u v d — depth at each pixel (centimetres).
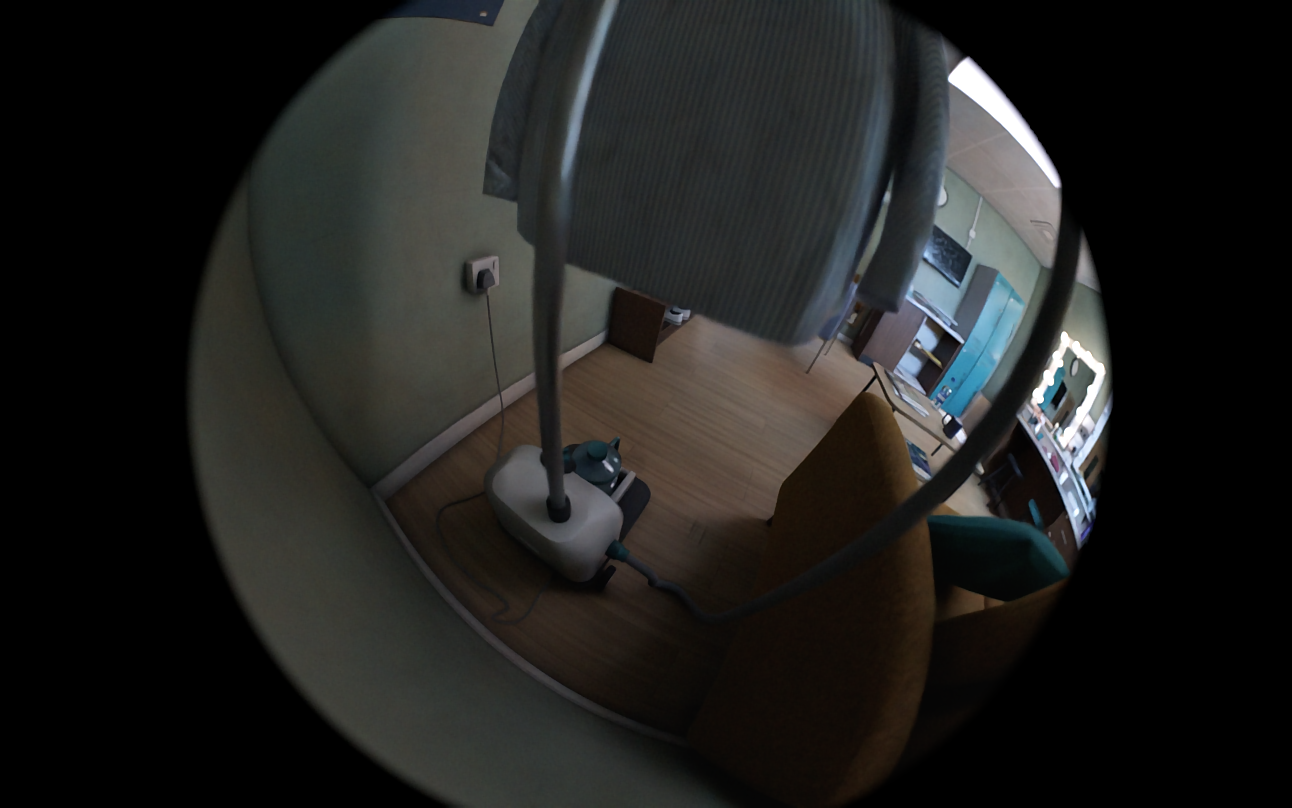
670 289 27.2
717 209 20.8
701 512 82.9
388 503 55.9
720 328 198.2
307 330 24.8
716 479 94.3
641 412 113.1
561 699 29.0
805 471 62.7
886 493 29.2
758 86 12.4
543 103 20.2
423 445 67.9
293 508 9.8
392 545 37.3
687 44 11.6
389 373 49.6
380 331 43.3
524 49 14.1
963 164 69.0
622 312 134.4
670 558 69.3
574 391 114.2
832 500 42.3
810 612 27.6
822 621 23.9
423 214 39.4
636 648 48.0
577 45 6.9
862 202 13.3
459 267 56.3
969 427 174.0
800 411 138.4
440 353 63.1
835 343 252.8
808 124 12.0
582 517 45.1
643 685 40.2
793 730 11.0
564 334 114.3
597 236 28.4
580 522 44.3
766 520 83.8
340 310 31.4
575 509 46.0
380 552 28.0
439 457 74.6
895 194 15.0
